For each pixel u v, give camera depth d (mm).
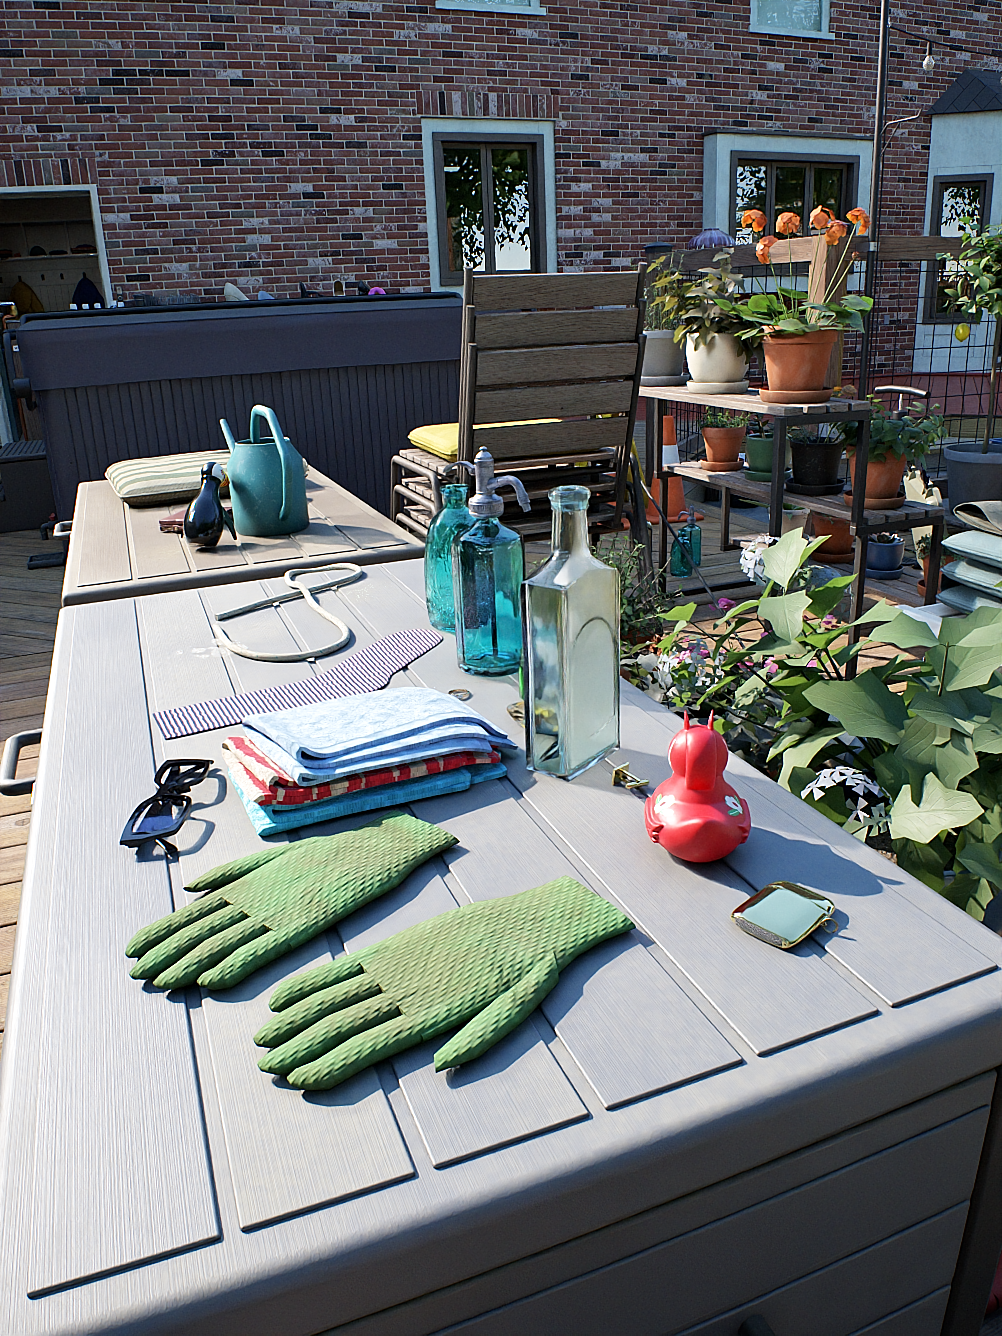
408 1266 408
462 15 8503
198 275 8408
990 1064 525
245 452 1651
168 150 8015
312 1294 394
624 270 9821
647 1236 478
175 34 7753
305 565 1518
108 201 7970
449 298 5180
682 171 9712
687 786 654
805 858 660
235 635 1171
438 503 2213
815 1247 533
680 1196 463
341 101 8376
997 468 3658
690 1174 458
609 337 2130
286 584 1382
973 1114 551
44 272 10549
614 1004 530
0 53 7352
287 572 1411
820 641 1156
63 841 720
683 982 549
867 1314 580
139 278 8243
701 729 652
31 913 636
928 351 11390
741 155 9599
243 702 962
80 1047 512
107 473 2250
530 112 8990
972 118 10399
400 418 4316
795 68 9797
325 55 8211
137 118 7851
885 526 2224
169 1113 467
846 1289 561
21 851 1854
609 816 726
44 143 7668
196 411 3994
